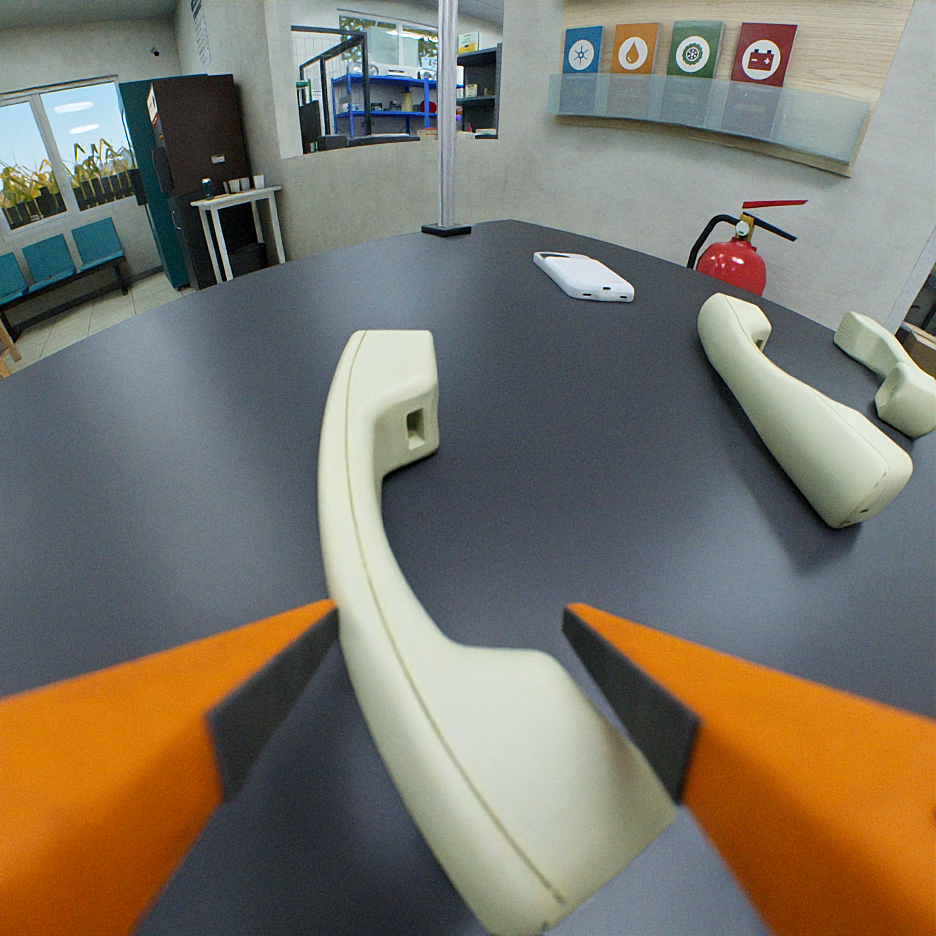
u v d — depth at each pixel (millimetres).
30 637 104
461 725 66
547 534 158
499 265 437
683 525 161
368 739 100
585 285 351
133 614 120
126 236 3082
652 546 153
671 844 75
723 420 221
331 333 291
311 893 66
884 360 289
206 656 50
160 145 1841
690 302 390
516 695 70
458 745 63
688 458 194
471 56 2699
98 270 2840
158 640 114
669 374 259
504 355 266
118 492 165
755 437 210
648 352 283
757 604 130
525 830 52
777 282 634
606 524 162
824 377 286
